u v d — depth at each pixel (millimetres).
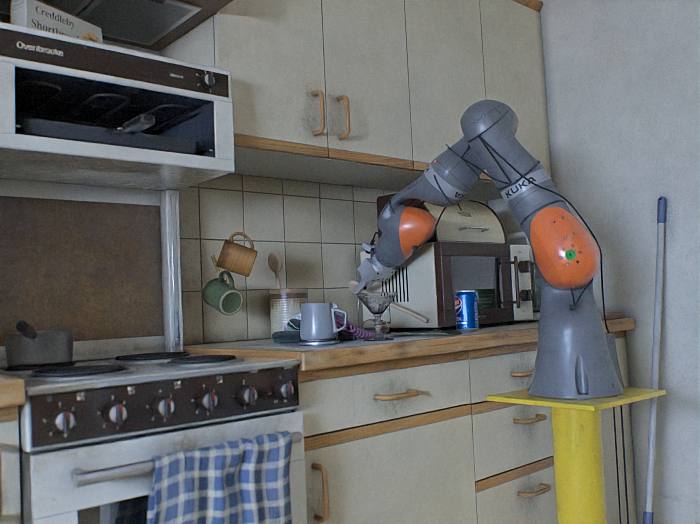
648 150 2414
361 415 1600
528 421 1965
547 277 1788
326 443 1523
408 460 1691
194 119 1695
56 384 1131
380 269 2121
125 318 1769
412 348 1672
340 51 2000
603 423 2321
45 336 1426
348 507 1553
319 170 2114
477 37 2449
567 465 1761
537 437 2059
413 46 2215
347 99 1946
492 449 1912
